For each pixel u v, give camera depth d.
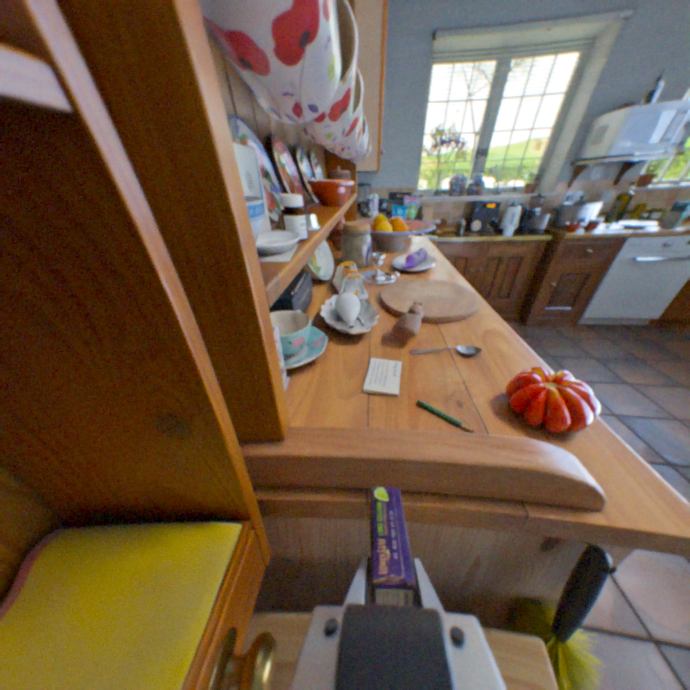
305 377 0.443
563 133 2.552
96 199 0.118
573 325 2.691
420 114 2.358
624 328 2.688
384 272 0.924
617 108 2.342
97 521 0.255
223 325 0.203
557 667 0.371
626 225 2.325
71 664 0.191
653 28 2.148
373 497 0.235
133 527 0.239
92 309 0.145
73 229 0.125
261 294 0.201
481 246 2.454
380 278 0.865
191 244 0.173
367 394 0.409
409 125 2.394
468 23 2.121
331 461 0.263
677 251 2.327
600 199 2.639
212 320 0.201
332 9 0.184
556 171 2.588
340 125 0.356
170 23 0.127
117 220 0.122
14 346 0.159
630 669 0.910
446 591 0.422
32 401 0.180
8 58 0.089
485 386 0.429
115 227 0.123
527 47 2.347
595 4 2.089
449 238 2.403
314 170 0.961
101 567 0.217
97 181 0.115
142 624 0.200
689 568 1.122
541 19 2.114
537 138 2.648
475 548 0.354
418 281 0.807
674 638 0.972
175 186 0.157
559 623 0.366
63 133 0.108
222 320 0.200
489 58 2.385
